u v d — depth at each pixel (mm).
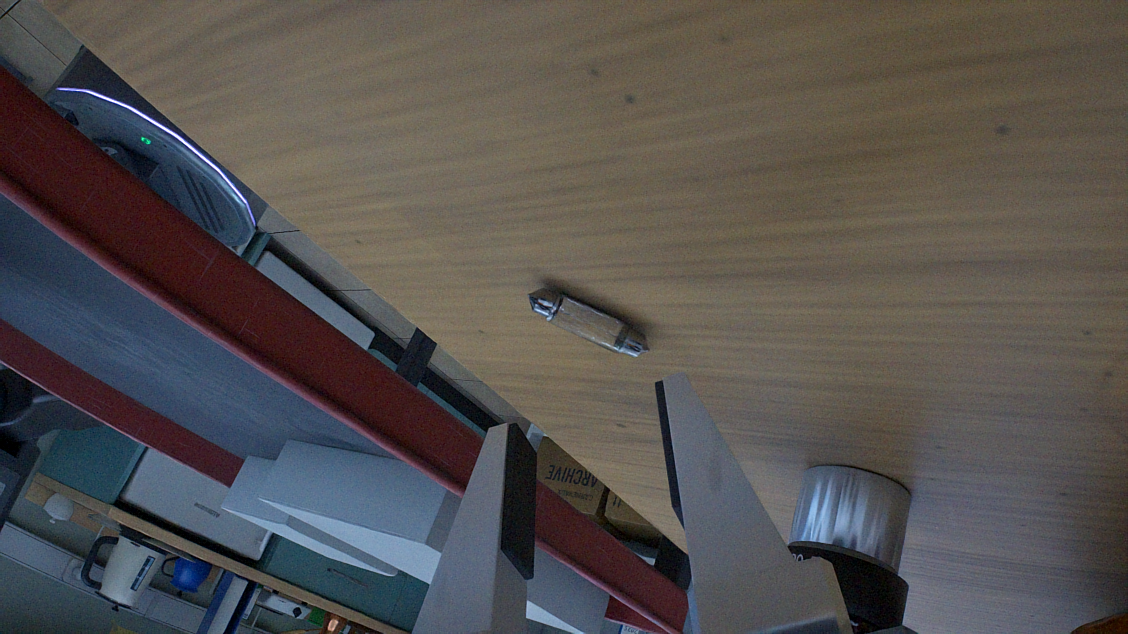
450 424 407
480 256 193
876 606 207
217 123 181
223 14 144
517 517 155
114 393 705
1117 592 245
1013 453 187
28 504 2303
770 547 124
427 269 211
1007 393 165
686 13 109
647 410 246
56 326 554
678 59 117
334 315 2518
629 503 354
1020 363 154
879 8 98
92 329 515
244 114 173
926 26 97
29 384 1401
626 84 125
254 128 177
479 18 123
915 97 108
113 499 1987
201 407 623
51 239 371
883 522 220
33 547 2277
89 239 264
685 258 162
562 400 265
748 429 231
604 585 519
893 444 206
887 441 206
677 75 120
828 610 111
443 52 133
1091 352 142
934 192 122
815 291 157
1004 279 134
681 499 137
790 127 121
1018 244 125
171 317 415
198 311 299
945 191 121
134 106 1447
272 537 2391
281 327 328
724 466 139
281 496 575
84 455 2187
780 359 187
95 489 2046
